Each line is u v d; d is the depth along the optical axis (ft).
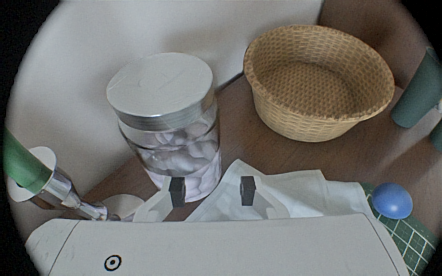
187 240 0.309
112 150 0.883
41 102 0.539
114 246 0.289
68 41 0.511
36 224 0.718
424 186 0.864
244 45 1.247
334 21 1.818
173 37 0.808
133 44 0.689
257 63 1.128
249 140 1.003
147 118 0.411
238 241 0.312
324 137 0.945
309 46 1.326
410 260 0.658
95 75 0.641
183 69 0.503
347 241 0.316
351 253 0.298
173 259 0.282
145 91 0.449
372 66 1.087
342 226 0.341
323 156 0.956
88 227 0.311
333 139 1.021
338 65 1.314
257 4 1.105
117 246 0.290
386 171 0.912
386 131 1.070
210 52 1.041
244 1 1.007
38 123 0.562
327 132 0.889
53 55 0.498
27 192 0.330
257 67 1.140
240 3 0.994
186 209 0.789
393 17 1.445
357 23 1.694
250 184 0.465
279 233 0.327
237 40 1.161
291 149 0.976
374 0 1.459
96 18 0.538
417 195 0.836
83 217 0.530
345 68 1.280
